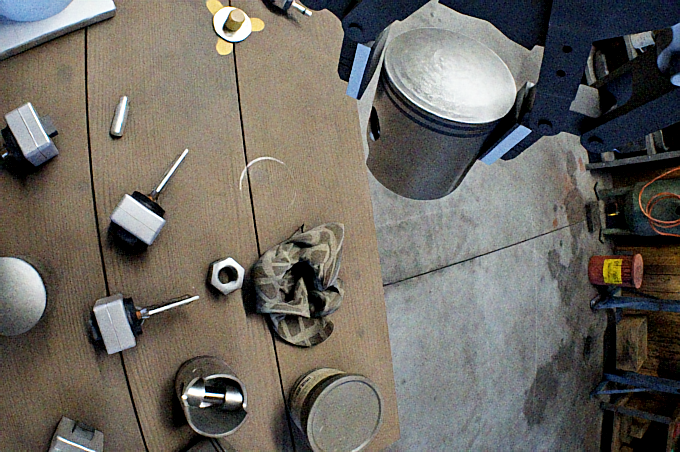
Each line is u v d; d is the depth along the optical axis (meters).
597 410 2.524
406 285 1.513
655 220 2.065
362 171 0.451
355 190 0.444
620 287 2.670
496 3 0.090
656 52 0.091
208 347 0.348
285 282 0.386
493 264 1.813
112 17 0.314
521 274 1.942
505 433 1.845
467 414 1.681
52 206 0.285
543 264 2.071
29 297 0.225
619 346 2.366
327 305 0.376
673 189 2.026
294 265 0.389
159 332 0.326
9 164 0.267
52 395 0.272
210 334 0.350
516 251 1.925
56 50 0.287
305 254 0.374
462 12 0.099
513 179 1.946
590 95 0.115
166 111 0.340
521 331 1.929
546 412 2.078
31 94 0.277
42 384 0.269
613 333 2.677
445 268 1.633
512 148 0.148
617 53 2.538
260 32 0.393
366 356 0.440
